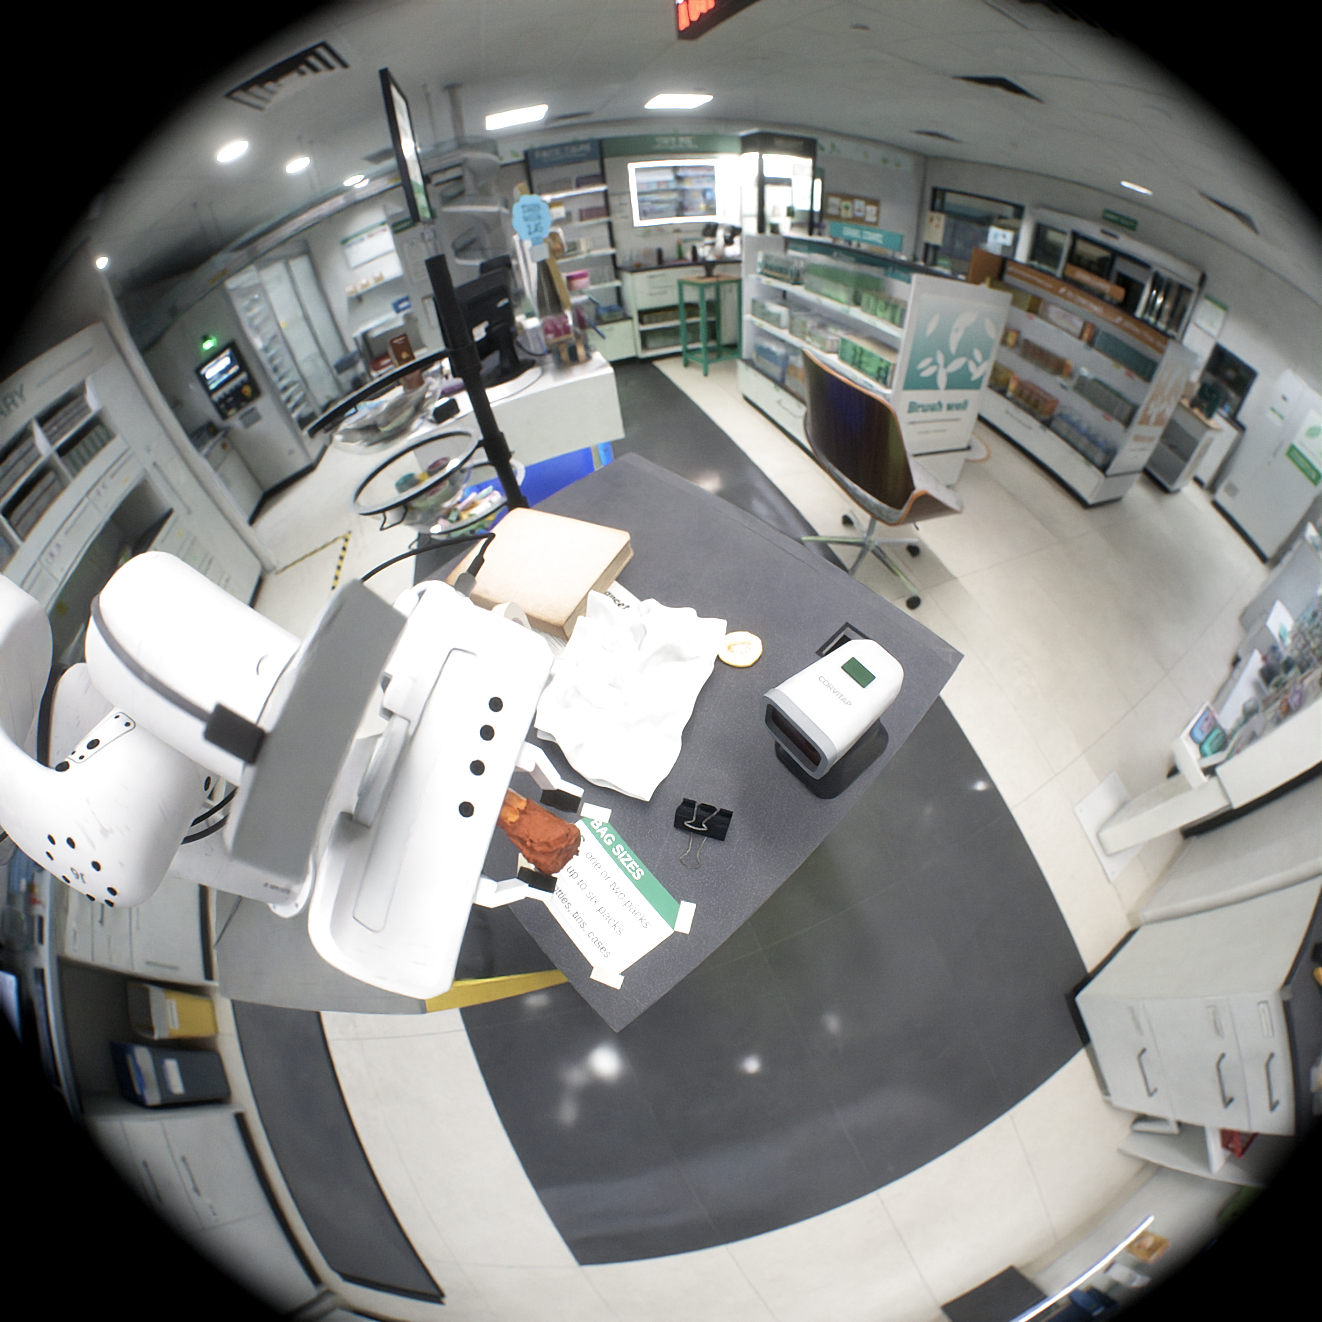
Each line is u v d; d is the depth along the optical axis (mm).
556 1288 446
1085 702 1542
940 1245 482
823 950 1174
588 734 476
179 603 99
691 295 2985
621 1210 693
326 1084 814
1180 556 2075
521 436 1127
